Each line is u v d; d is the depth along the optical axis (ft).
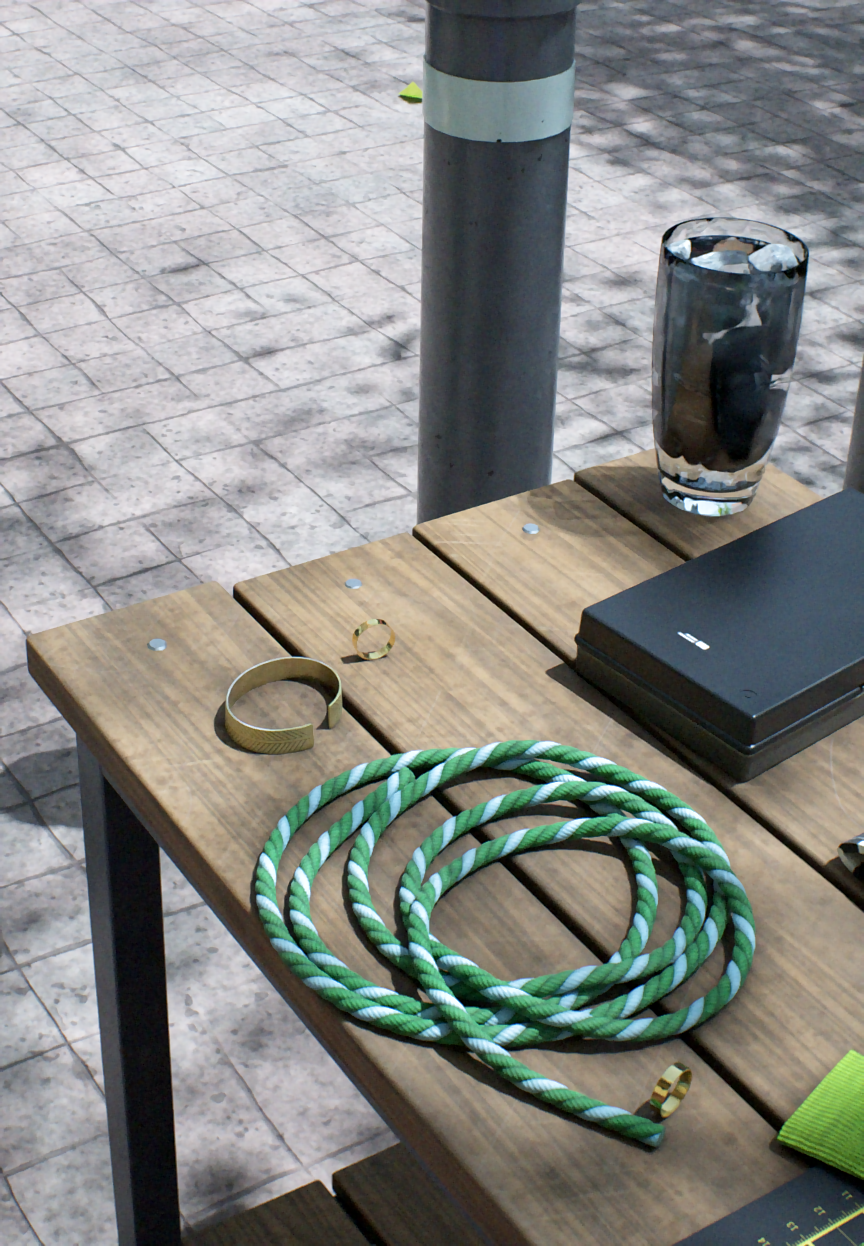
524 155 5.133
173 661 3.081
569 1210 2.141
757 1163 2.200
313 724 2.945
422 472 5.751
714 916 2.538
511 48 4.979
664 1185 2.172
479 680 3.049
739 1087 2.323
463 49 5.012
